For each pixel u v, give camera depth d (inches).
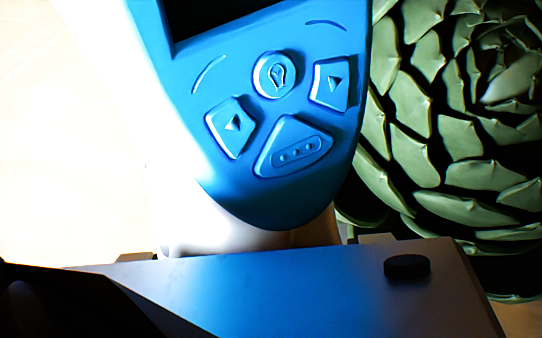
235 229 9.75
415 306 7.51
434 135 15.06
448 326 7.17
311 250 8.69
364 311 7.52
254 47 9.20
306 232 9.99
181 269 8.58
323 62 9.41
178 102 9.06
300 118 9.43
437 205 15.51
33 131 20.16
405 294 7.72
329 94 9.42
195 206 9.72
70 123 20.08
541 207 15.42
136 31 8.88
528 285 16.63
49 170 20.12
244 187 9.33
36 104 20.16
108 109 20.00
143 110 9.35
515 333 19.12
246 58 9.19
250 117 9.23
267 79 9.23
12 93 20.21
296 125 9.36
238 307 7.80
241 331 7.42
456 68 14.57
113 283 3.92
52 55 20.13
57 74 20.12
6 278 4.25
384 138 15.30
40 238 20.12
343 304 7.67
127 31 8.87
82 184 20.04
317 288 7.97
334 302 7.71
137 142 9.87
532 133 14.62
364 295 7.77
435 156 15.50
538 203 15.19
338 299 7.75
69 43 20.10
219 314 7.72
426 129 14.80
